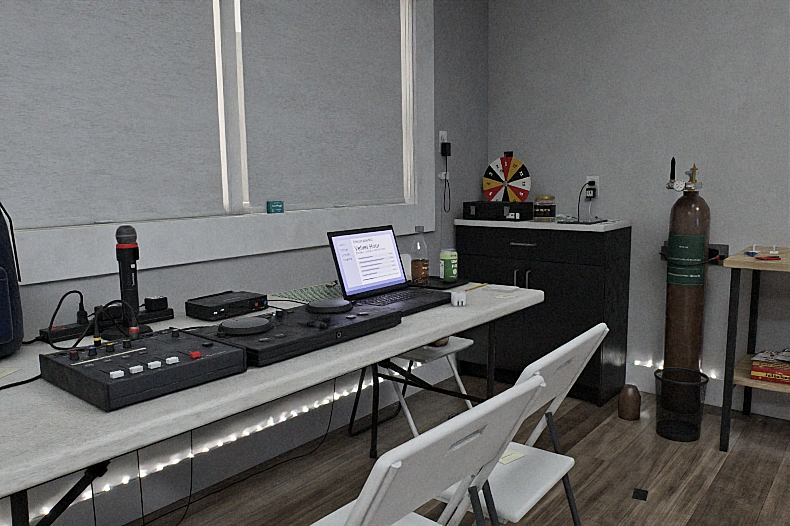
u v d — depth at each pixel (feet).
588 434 8.917
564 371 4.530
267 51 7.932
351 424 8.794
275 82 8.067
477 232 10.951
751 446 8.403
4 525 5.800
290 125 8.314
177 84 7.030
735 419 9.341
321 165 8.808
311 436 8.851
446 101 10.870
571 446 8.533
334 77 8.888
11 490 2.824
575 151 10.948
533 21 11.155
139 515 6.845
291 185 8.405
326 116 8.821
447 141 10.985
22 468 2.858
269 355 4.325
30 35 5.803
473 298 6.621
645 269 10.413
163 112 6.920
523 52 11.350
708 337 9.899
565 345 4.230
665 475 7.650
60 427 3.285
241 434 7.931
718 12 9.261
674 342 9.545
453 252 7.444
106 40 6.367
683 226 9.261
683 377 9.528
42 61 5.902
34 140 5.901
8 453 2.969
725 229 9.560
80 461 3.064
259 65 7.852
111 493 6.572
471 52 11.365
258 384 3.956
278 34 8.047
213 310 5.679
